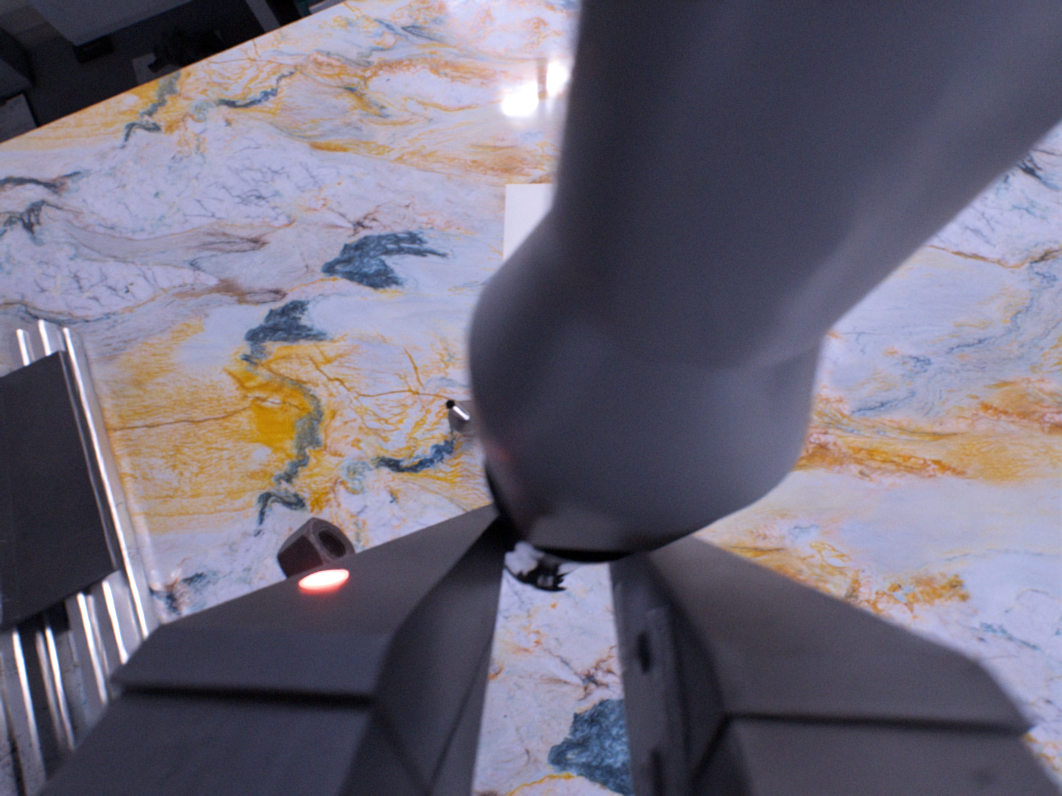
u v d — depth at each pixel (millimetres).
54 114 1276
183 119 422
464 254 373
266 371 350
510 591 301
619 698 282
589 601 298
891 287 353
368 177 397
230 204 394
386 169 399
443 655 57
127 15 999
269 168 403
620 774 271
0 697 267
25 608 273
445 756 58
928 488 311
